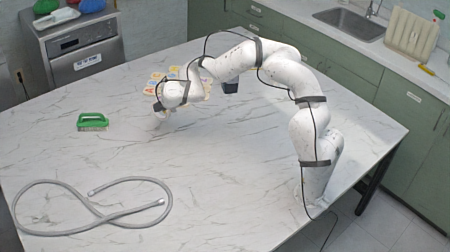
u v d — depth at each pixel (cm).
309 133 99.6
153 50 300.2
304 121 99.8
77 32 177.3
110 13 186.3
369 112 170.5
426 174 182.5
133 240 110.0
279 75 101.7
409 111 178.0
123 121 154.8
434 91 158.9
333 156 105.0
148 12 274.8
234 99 171.6
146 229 113.8
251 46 108.7
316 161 101.1
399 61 176.1
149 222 114.3
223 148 145.8
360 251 185.9
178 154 141.7
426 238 191.0
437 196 180.6
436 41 186.9
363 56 188.5
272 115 163.9
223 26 272.8
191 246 110.2
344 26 233.0
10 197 116.8
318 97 103.3
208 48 208.7
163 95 122.7
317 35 207.9
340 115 167.1
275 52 107.1
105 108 161.0
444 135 161.1
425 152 178.4
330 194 129.6
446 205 177.0
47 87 190.3
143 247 108.3
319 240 192.0
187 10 300.6
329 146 104.7
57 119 153.0
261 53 108.6
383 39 195.7
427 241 189.2
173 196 125.5
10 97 171.0
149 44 293.7
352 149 149.2
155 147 143.8
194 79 124.9
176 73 182.6
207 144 147.0
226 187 130.2
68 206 117.5
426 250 184.1
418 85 165.4
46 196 119.6
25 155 134.2
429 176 181.2
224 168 137.4
